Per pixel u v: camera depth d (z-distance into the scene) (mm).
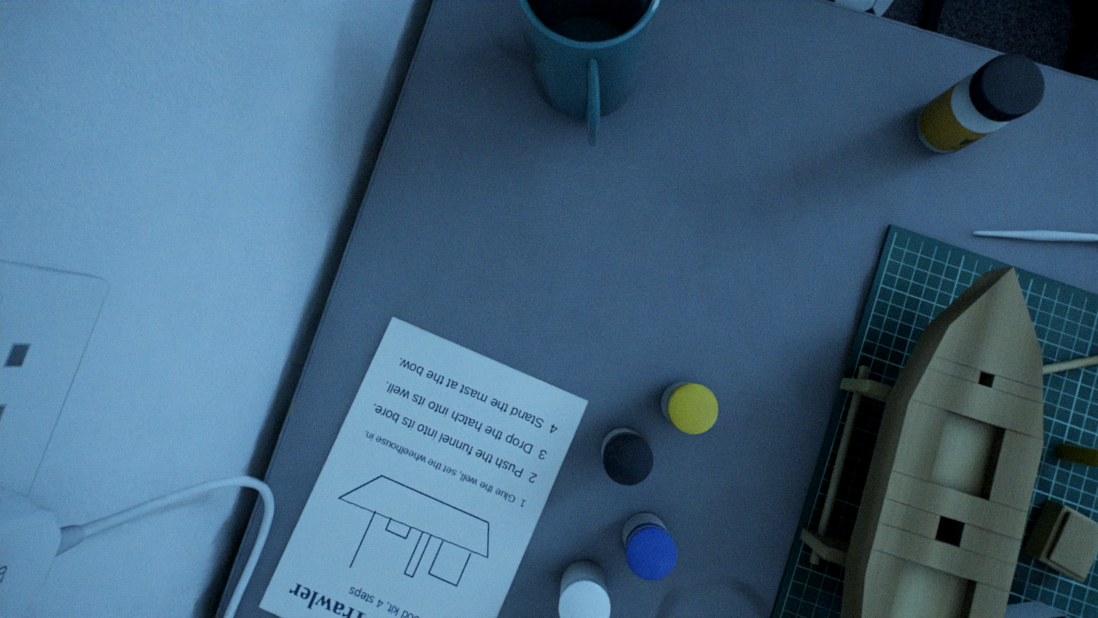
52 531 194
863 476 367
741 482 369
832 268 381
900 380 329
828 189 386
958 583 307
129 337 243
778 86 393
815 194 386
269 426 387
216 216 273
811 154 388
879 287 378
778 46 396
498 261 380
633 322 377
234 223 288
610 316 377
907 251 381
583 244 381
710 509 367
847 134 390
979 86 330
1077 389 373
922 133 385
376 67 382
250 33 259
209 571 368
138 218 229
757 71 394
